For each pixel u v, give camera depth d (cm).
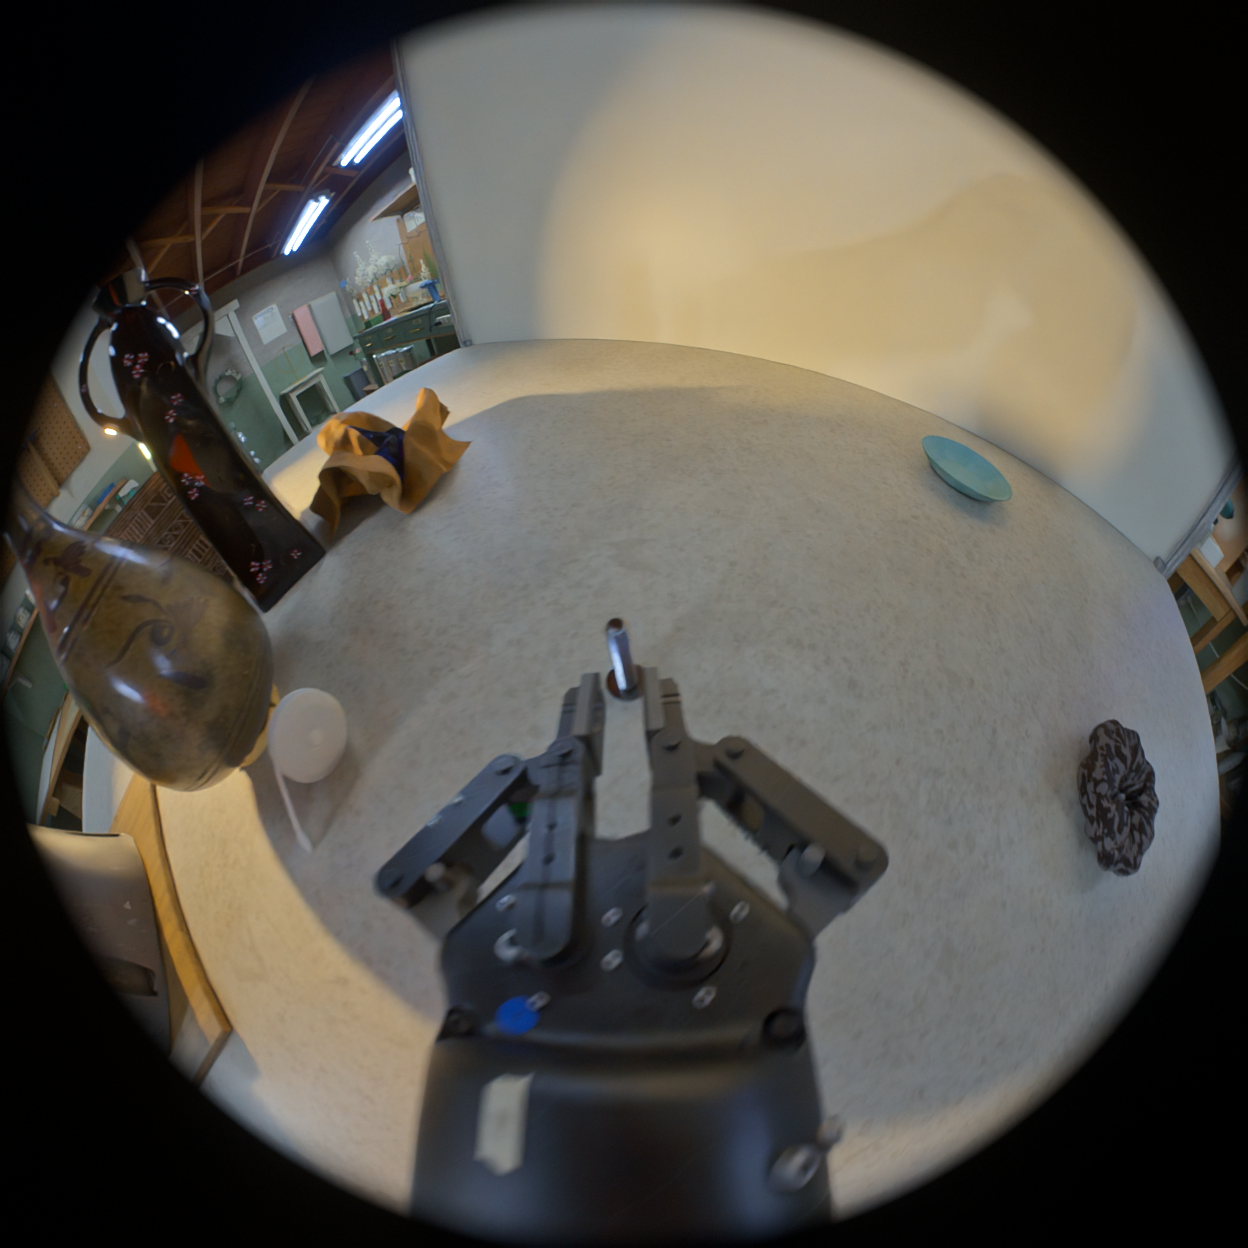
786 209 28.0
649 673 14.1
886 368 38.8
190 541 21.2
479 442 37.9
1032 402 26.0
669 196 33.4
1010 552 22.5
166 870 10.4
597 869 7.5
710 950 5.3
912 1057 6.0
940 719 15.9
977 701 16.0
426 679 20.4
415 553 27.4
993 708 15.6
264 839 14.2
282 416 233.8
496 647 21.4
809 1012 9.1
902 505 26.3
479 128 26.5
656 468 30.7
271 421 240.4
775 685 18.5
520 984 5.1
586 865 7.6
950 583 21.1
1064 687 14.9
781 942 5.4
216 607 13.2
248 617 16.0
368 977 10.4
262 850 13.7
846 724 16.8
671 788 8.8
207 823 14.1
